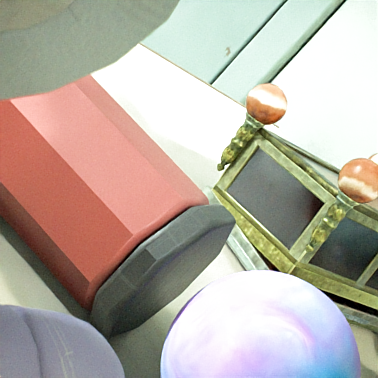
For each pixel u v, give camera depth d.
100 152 0.191
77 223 0.188
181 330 0.181
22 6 0.052
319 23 0.497
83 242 0.188
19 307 0.113
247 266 0.285
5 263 0.194
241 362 0.172
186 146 0.343
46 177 0.190
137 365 0.199
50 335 0.109
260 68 0.509
